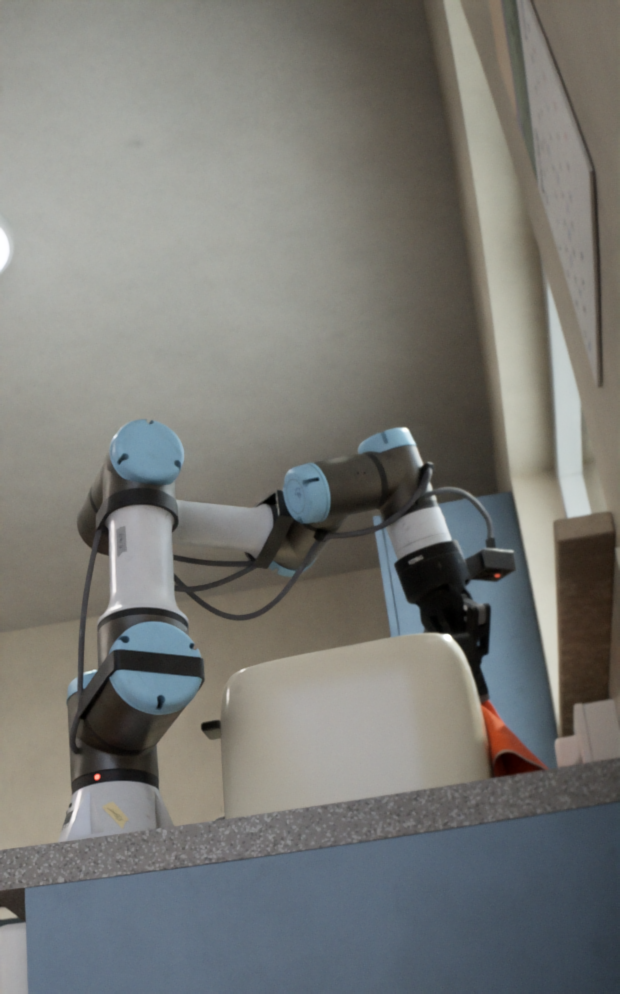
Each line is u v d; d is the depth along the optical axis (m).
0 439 3.796
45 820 4.482
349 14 2.531
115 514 1.548
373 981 1.283
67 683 4.639
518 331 2.744
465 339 3.427
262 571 4.455
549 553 3.123
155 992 1.345
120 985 1.359
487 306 2.803
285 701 1.502
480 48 1.669
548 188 1.314
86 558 4.363
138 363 3.515
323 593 4.473
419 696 1.448
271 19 2.549
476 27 1.646
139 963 1.361
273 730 1.495
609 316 1.144
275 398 3.650
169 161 2.896
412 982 1.270
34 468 3.922
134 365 3.522
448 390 3.618
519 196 2.399
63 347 3.454
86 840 1.427
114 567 1.527
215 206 3.018
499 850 1.290
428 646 1.470
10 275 3.215
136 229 3.083
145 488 1.539
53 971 1.385
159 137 2.834
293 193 2.980
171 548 1.540
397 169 2.907
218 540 1.679
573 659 1.665
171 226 3.075
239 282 3.244
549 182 1.294
